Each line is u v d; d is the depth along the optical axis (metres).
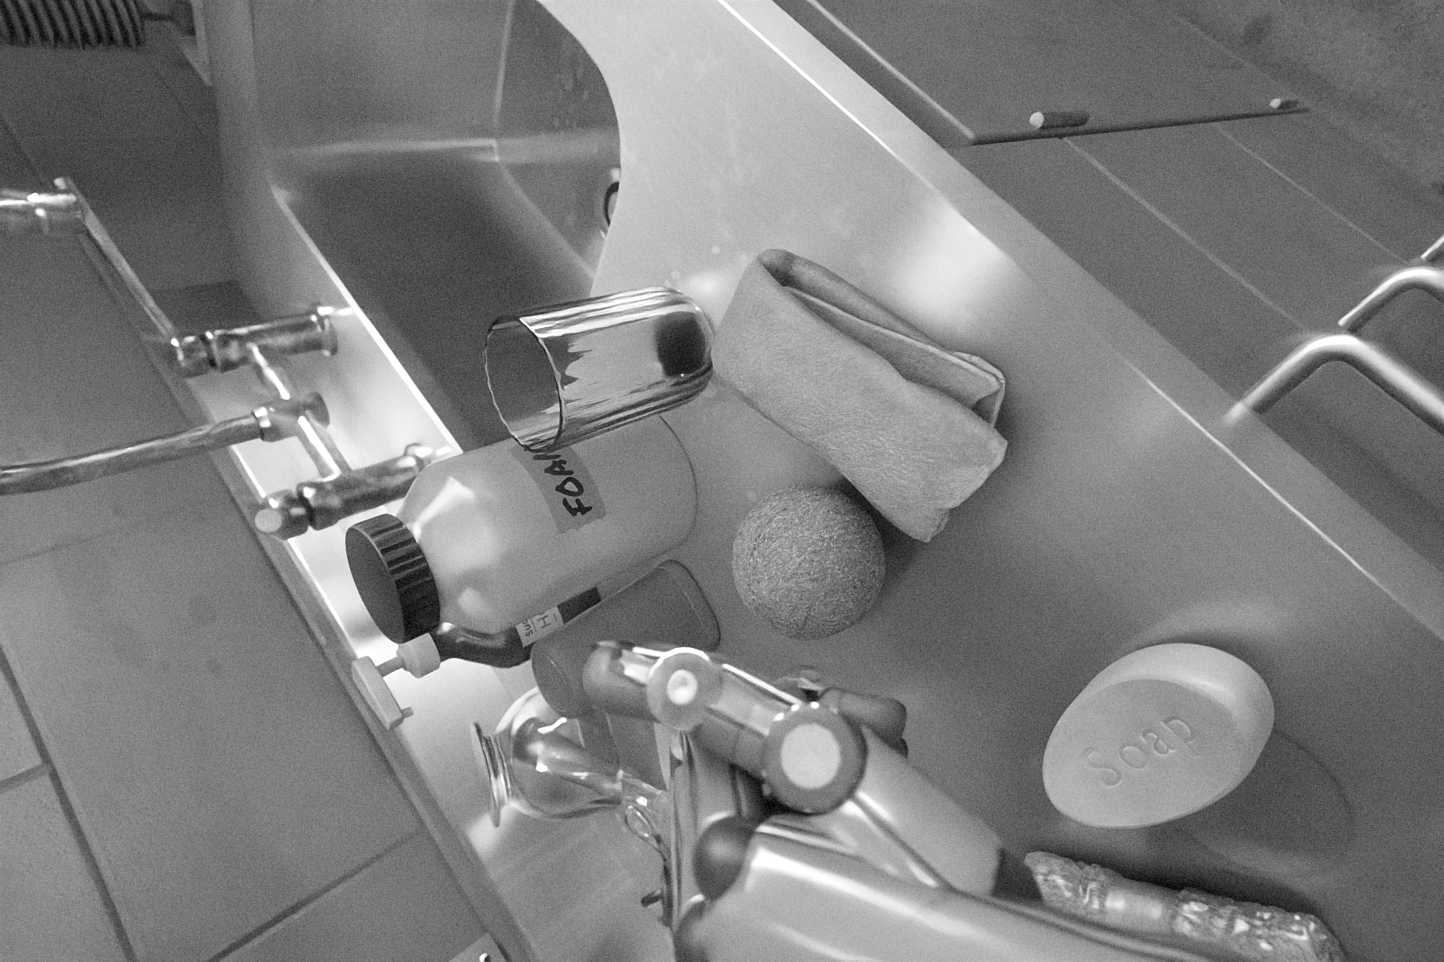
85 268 0.942
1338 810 0.278
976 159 0.386
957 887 0.157
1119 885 0.334
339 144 0.830
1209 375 0.332
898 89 0.426
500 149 0.937
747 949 0.163
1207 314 0.373
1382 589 0.247
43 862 0.609
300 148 0.808
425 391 0.719
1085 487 0.303
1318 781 0.279
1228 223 0.475
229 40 0.745
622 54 0.398
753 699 0.189
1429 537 0.314
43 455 0.792
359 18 0.758
